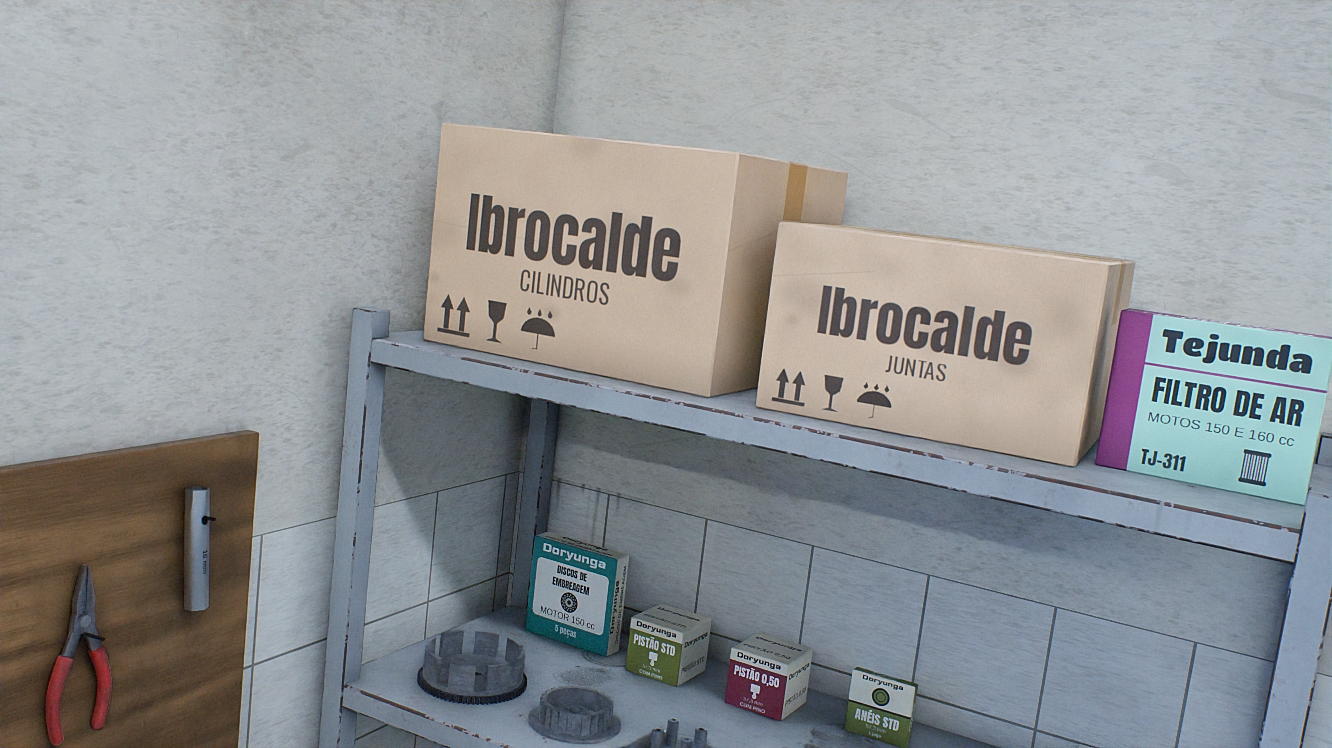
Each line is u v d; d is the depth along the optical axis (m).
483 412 1.696
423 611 1.656
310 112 1.331
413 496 1.596
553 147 1.312
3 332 1.070
